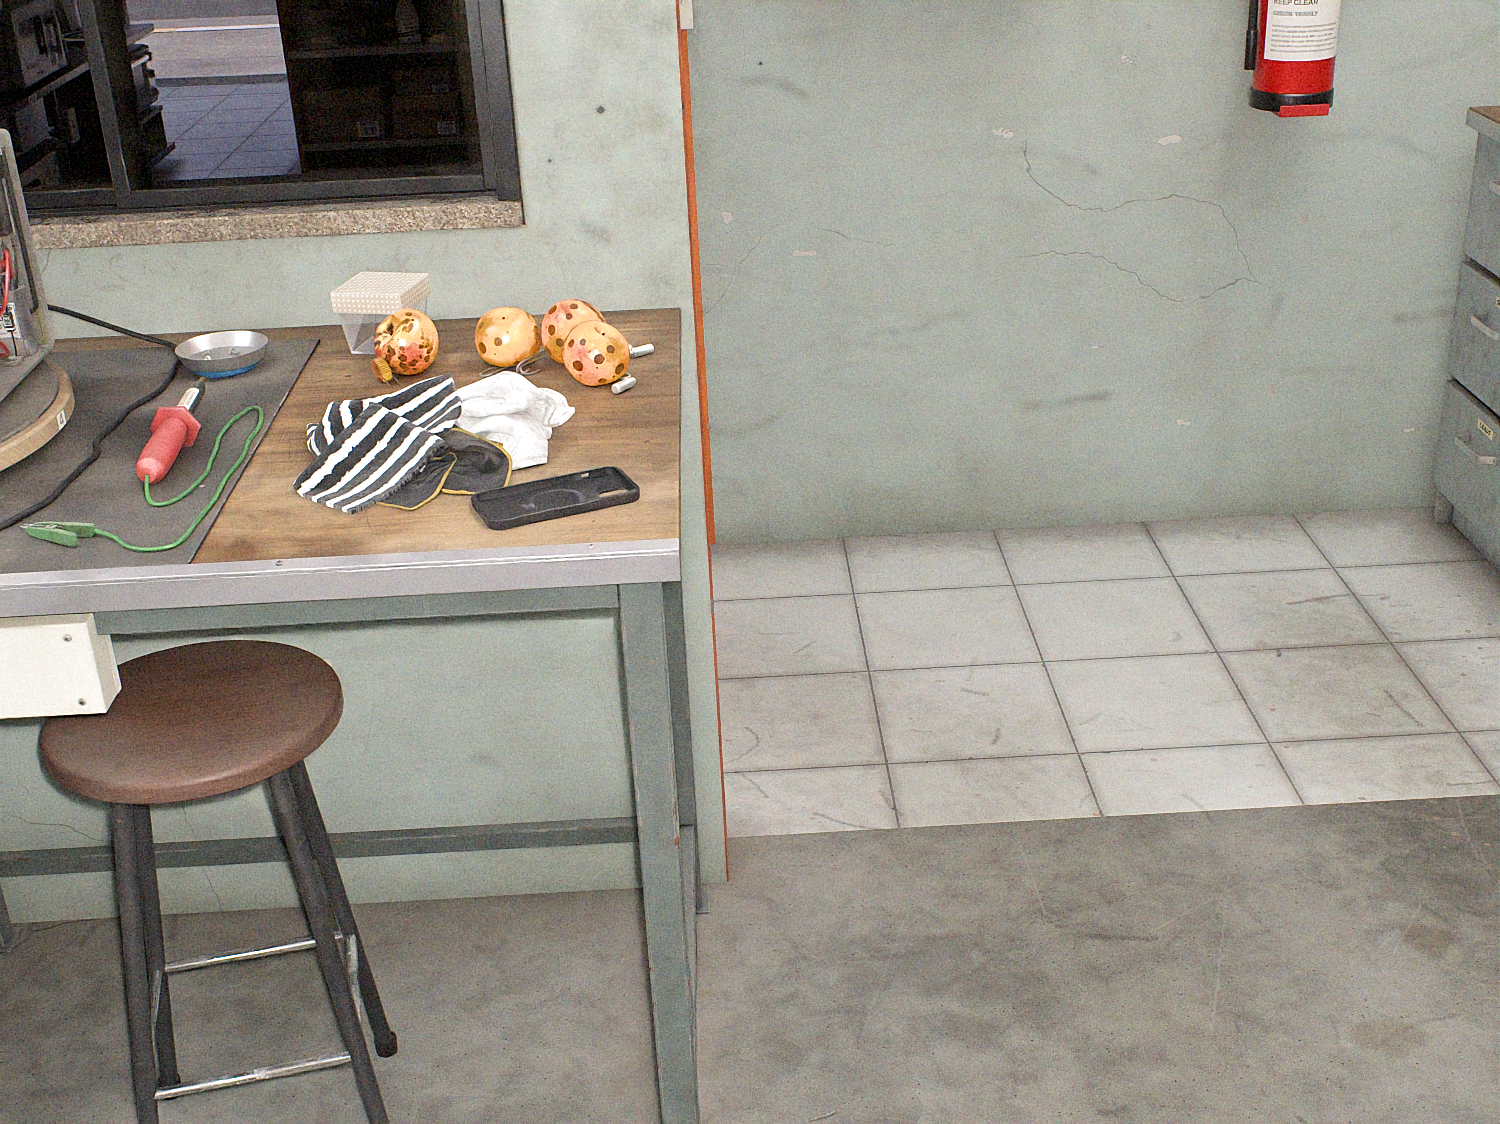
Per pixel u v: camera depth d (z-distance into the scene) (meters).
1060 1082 2.278
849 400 3.671
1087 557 3.667
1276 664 3.233
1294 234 3.559
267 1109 2.292
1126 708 3.114
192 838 2.625
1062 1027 2.373
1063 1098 2.252
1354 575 3.544
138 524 1.729
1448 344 3.671
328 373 2.126
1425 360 3.684
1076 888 2.648
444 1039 2.400
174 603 1.631
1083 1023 2.378
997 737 3.043
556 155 2.220
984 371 3.656
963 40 3.372
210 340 2.178
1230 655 3.270
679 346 2.166
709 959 2.532
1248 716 3.073
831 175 3.472
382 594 1.636
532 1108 2.274
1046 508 3.793
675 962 1.861
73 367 2.172
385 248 2.262
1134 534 3.758
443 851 2.584
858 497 3.765
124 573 1.628
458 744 2.575
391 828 2.631
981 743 3.028
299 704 1.949
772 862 2.739
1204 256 3.571
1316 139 3.479
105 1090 2.336
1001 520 3.801
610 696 2.551
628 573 1.636
